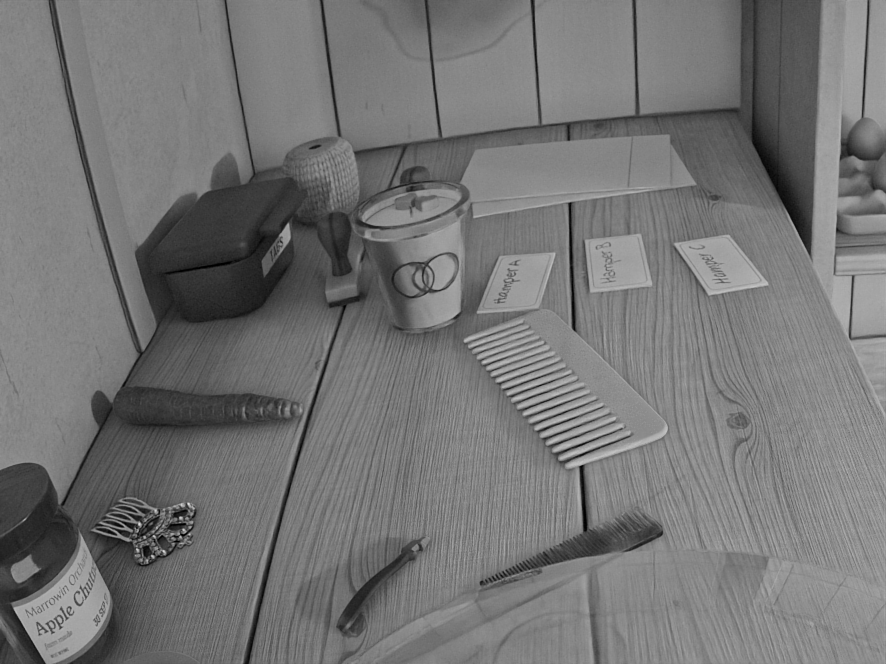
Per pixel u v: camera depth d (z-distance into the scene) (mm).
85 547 447
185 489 573
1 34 442
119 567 517
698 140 1019
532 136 1036
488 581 524
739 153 990
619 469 597
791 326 725
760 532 559
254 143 974
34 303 526
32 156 507
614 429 620
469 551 540
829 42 766
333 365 681
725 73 1066
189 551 530
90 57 576
